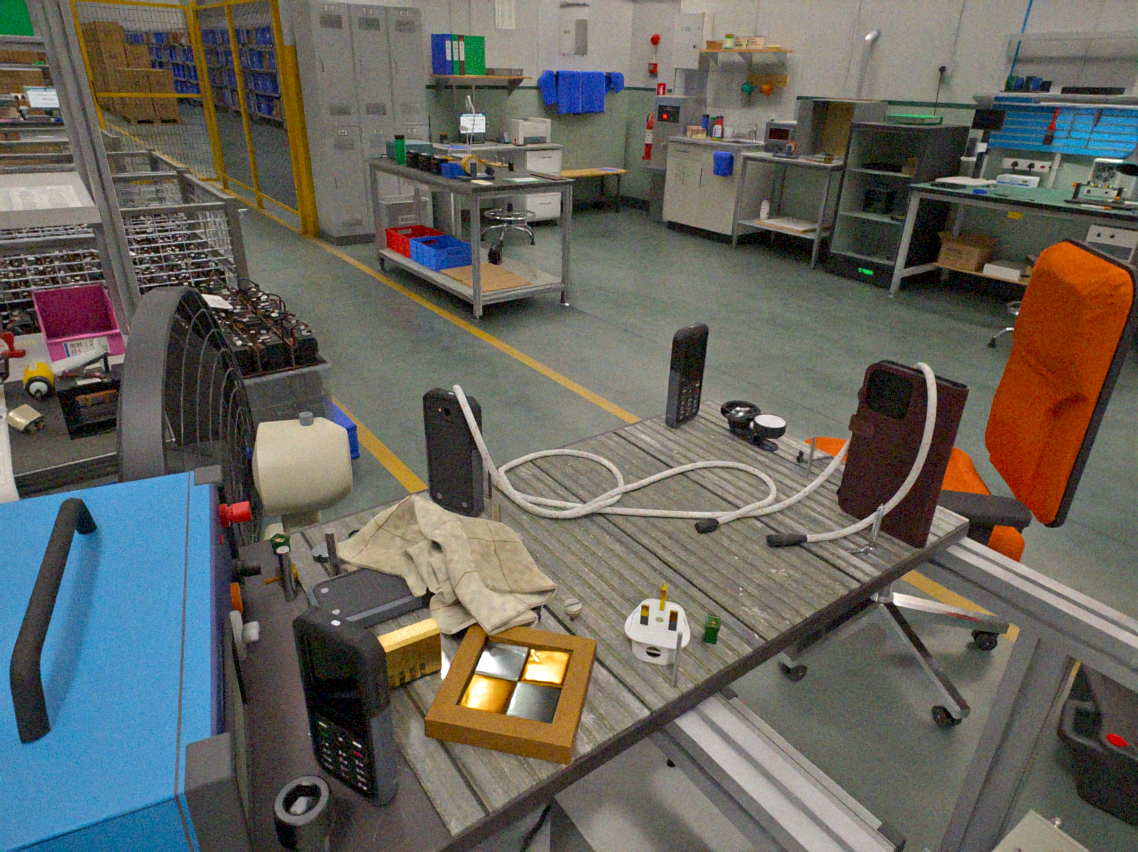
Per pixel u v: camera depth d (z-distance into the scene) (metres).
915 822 1.561
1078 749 1.584
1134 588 2.294
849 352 4.144
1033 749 0.744
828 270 5.749
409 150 5.009
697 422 0.945
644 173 7.942
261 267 5.493
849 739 1.745
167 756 0.338
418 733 0.498
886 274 5.367
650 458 0.855
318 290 4.993
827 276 5.669
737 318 4.664
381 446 2.999
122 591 0.440
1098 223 4.510
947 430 0.653
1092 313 1.460
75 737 0.347
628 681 0.544
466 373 3.728
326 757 0.459
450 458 0.715
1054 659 0.681
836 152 5.931
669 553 0.689
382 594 0.603
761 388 3.645
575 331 4.361
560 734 0.479
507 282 4.659
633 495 0.780
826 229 6.043
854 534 0.725
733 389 3.626
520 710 0.501
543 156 6.813
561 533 0.714
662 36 7.289
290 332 2.704
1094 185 4.220
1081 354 1.486
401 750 0.486
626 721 0.511
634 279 5.462
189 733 0.350
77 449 1.394
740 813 0.501
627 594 0.634
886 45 5.537
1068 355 1.520
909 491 0.695
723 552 0.692
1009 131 4.957
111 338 1.803
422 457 2.925
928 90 5.367
